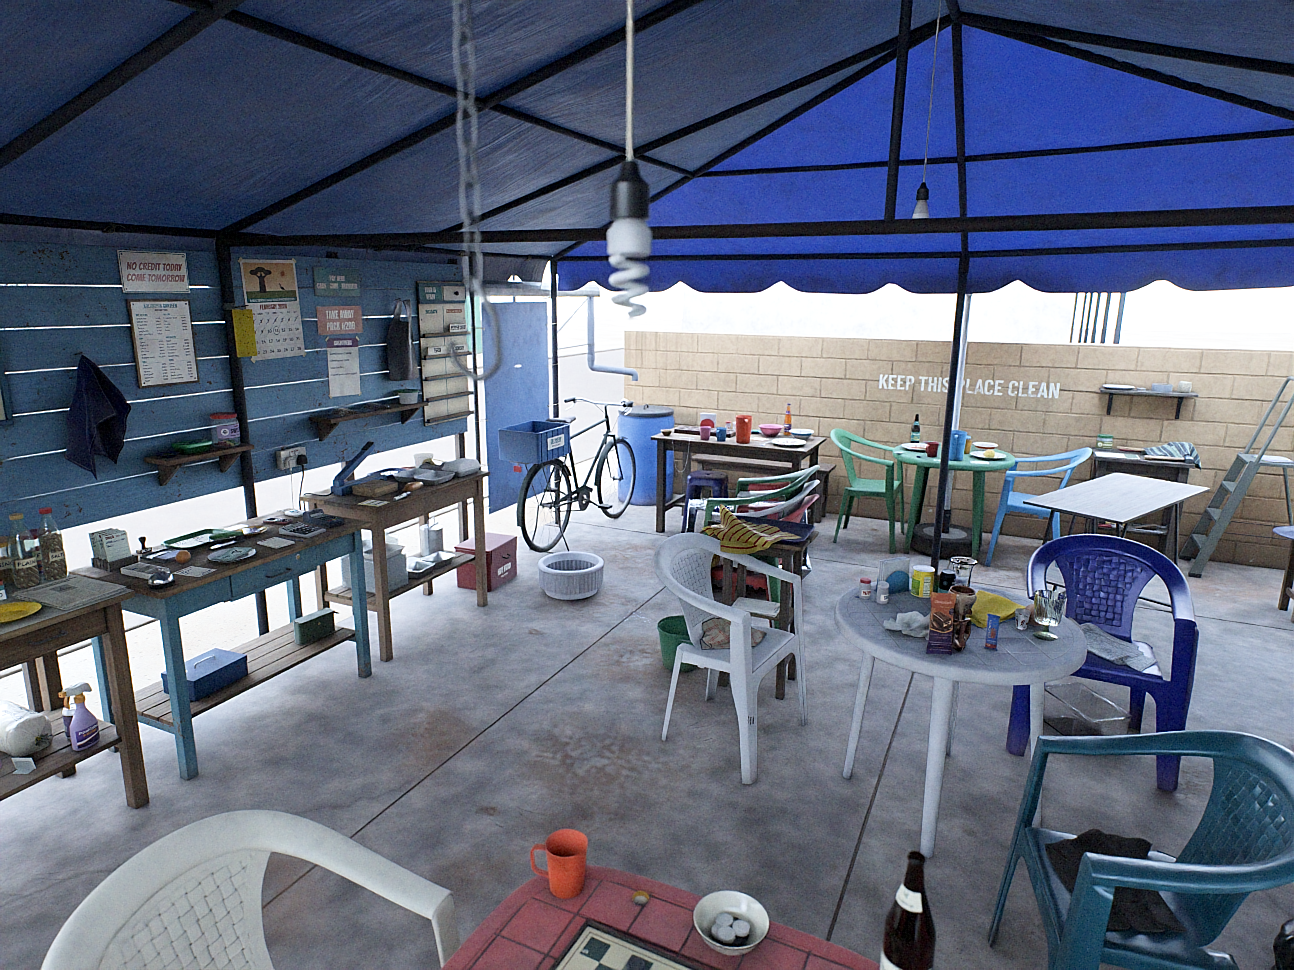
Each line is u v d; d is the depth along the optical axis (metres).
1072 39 3.003
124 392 3.209
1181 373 5.472
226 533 3.322
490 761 3.163
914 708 3.594
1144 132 3.545
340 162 3.015
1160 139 3.577
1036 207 4.133
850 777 3.082
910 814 2.870
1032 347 5.818
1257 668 4.026
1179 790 3.035
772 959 1.368
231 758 3.176
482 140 3.135
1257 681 3.892
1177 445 5.345
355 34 2.162
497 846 2.686
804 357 6.545
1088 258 4.481
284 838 1.639
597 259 5.711
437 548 4.601
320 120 2.567
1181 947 1.785
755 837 2.740
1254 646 4.275
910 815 2.865
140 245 3.259
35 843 2.700
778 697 3.657
